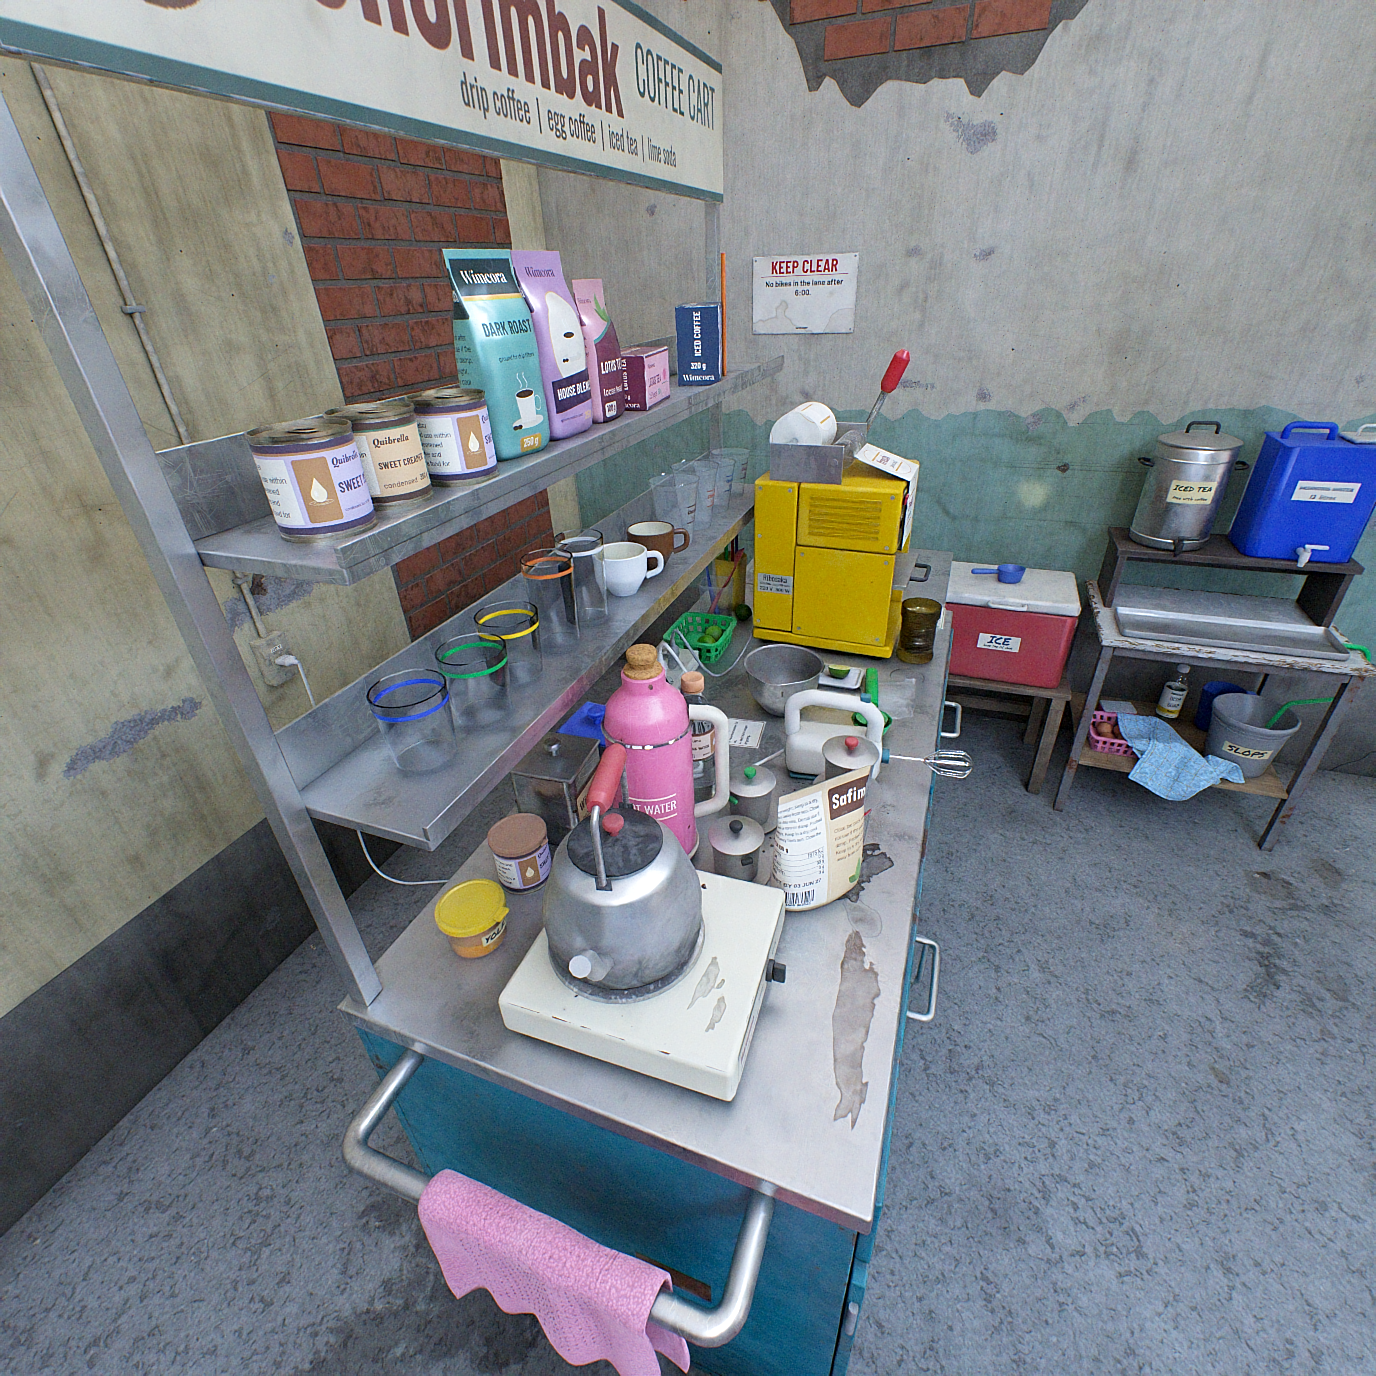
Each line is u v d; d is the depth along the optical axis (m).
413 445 0.607
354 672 1.956
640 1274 0.600
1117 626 2.006
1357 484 1.759
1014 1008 1.678
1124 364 2.042
